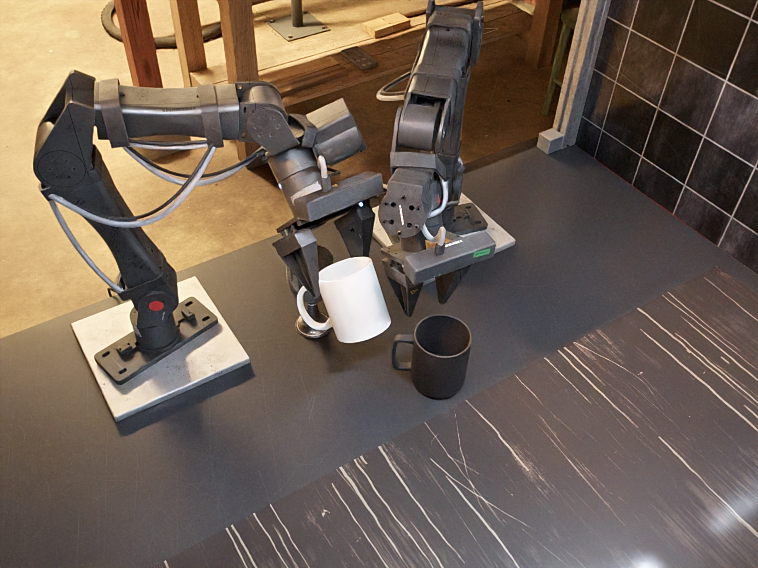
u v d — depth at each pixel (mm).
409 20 3332
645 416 1132
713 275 1357
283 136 949
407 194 903
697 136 1364
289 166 989
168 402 1129
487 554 970
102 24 3613
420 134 943
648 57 1392
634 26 1393
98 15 3749
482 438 1096
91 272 2445
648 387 1171
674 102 1380
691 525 1007
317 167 1006
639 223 1459
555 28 3369
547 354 1215
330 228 1424
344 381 1165
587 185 1542
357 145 992
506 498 1028
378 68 3083
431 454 1075
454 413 1127
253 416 1115
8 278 2415
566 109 1571
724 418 1133
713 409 1144
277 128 939
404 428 1106
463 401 1143
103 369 1149
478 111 3204
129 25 2585
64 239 2555
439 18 1040
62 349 1196
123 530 982
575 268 1363
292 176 990
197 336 1205
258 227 2626
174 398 1134
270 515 1001
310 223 1025
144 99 898
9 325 2273
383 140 3030
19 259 2480
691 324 1270
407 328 1248
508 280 1336
